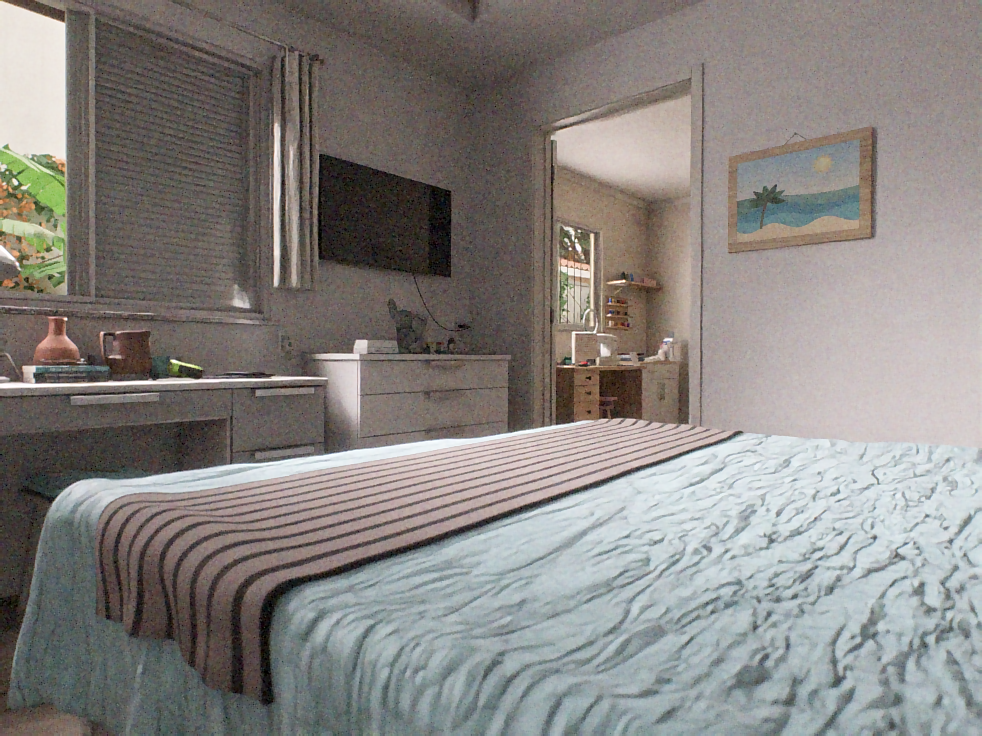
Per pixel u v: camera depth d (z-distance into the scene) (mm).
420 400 2860
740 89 2666
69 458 2191
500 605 565
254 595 593
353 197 3032
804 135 2496
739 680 437
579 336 5374
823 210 2433
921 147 2236
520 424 3482
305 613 552
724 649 483
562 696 388
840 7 2411
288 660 539
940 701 413
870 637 506
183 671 723
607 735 357
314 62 2764
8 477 2063
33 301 2135
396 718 446
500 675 419
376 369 2668
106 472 2053
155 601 736
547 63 3356
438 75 3513
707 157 2762
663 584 620
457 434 3043
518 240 3491
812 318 2475
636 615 545
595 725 364
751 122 2635
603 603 572
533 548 734
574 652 475
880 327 2320
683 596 589
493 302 3618
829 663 462
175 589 689
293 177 2679
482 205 3677
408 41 3137
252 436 2247
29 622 979
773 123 2575
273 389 2271
